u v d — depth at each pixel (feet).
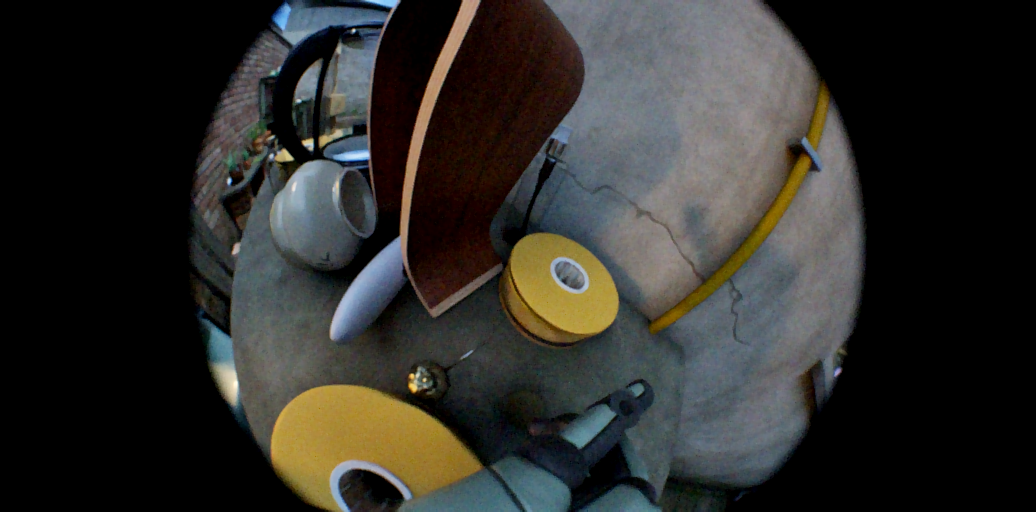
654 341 0.708
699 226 0.566
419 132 0.195
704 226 0.551
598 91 0.612
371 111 0.302
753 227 0.392
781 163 0.217
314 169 0.238
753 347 0.419
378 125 0.341
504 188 0.506
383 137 0.372
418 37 0.243
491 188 0.453
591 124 0.700
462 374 0.389
